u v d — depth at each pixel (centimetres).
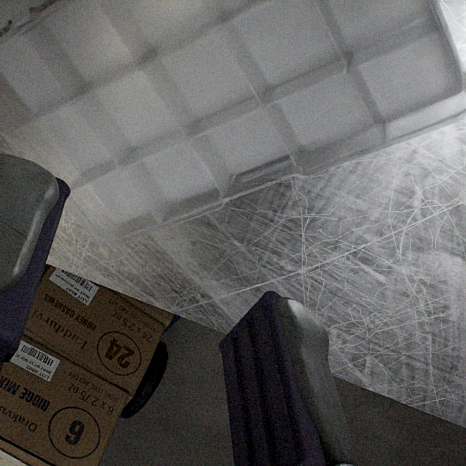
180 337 170.9
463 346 32.7
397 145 26.9
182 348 173.3
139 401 159.3
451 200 27.9
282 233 30.8
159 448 203.3
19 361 114.8
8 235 8.1
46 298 125.2
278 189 29.4
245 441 9.8
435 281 30.7
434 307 31.6
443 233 29.0
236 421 10.2
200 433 194.2
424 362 33.9
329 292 32.4
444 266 30.1
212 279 33.5
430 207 28.4
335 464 9.0
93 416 116.0
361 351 34.4
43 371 116.1
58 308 125.4
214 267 33.0
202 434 194.3
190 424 192.6
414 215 28.8
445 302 31.3
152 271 34.0
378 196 28.6
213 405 185.0
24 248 8.1
